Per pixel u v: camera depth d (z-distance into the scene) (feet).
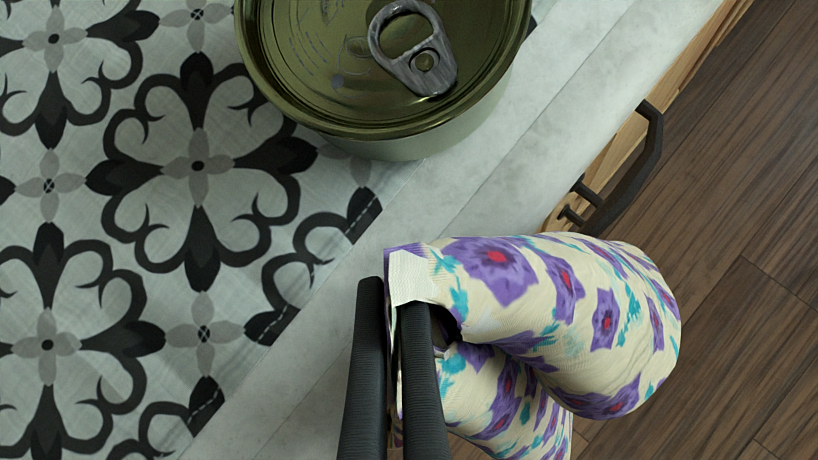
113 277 0.709
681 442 3.352
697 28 0.731
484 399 0.455
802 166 3.515
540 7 0.697
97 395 0.686
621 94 0.695
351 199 0.688
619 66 0.685
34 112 0.760
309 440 0.659
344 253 0.678
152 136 0.733
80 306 0.708
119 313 0.700
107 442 0.676
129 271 0.708
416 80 0.568
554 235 0.547
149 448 0.668
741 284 3.450
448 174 0.681
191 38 0.749
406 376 0.264
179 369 0.680
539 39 0.694
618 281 0.518
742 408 3.341
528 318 0.374
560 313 0.398
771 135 3.567
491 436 0.547
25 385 0.701
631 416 3.409
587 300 0.444
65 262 0.720
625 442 3.390
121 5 0.770
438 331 0.404
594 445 3.408
